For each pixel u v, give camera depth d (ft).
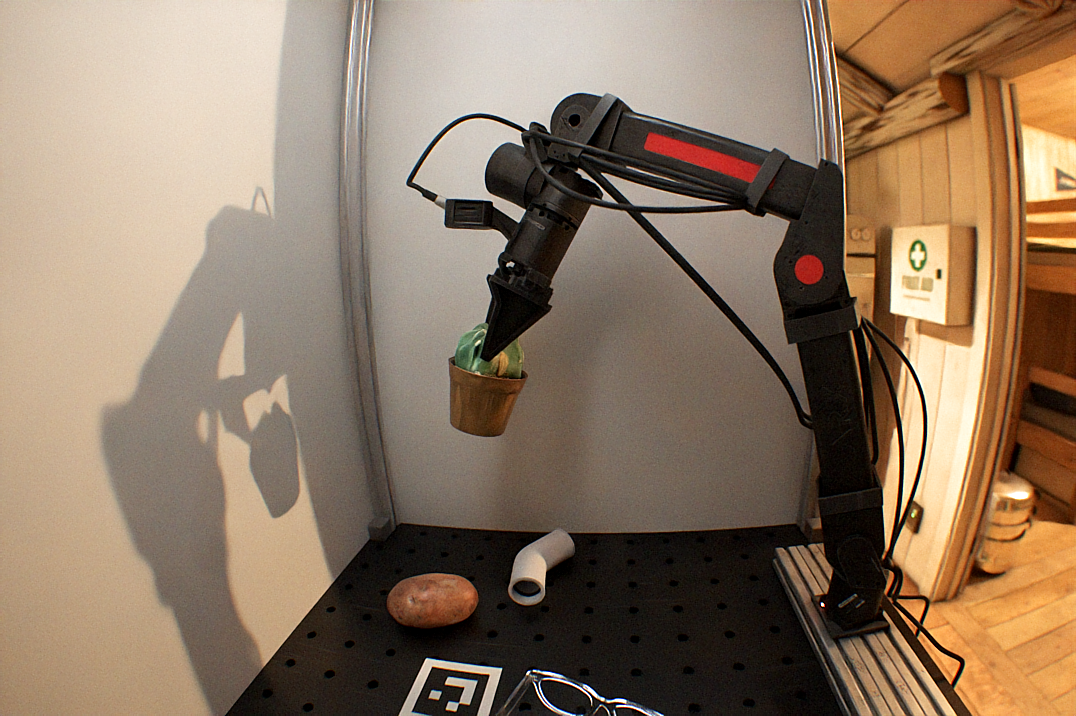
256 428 1.374
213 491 1.131
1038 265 6.497
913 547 5.216
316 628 1.430
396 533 2.178
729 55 1.829
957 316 4.328
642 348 2.068
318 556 1.652
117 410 0.803
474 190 1.985
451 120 1.935
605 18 1.826
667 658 1.388
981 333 4.121
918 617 4.395
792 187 1.182
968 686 3.148
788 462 2.128
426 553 2.023
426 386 2.146
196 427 1.091
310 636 1.402
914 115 4.553
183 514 0.991
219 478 1.166
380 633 1.463
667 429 2.125
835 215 1.103
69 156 0.612
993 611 4.064
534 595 1.727
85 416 0.701
